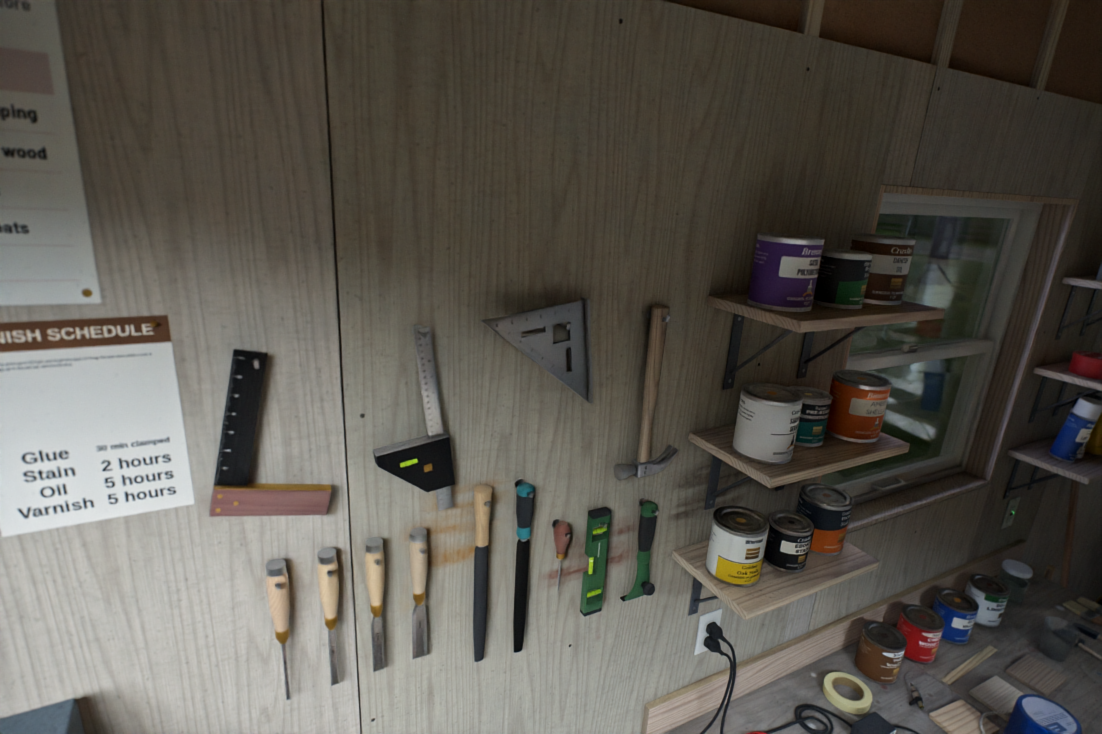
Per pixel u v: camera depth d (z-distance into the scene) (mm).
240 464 808
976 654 1802
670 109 990
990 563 2137
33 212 651
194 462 805
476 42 816
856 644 1817
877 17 1167
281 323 805
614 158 968
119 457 761
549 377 1034
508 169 890
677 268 1096
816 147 1169
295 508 855
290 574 917
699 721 1525
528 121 882
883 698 1628
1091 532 2609
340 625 985
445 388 947
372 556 932
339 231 805
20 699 791
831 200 1232
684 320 1141
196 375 775
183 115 689
